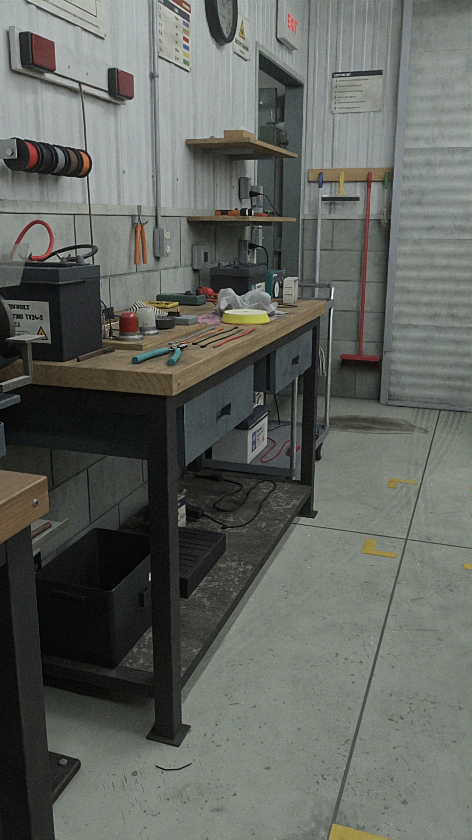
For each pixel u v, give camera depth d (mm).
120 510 2634
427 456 3789
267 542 2439
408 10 4229
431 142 4431
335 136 4643
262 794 1546
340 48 4504
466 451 3879
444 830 1458
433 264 4568
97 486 2452
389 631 2166
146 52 2503
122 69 2370
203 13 2957
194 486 2950
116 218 2409
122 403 1515
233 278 2976
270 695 1870
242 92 3482
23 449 2023
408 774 1605
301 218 4780
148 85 2540
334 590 2405
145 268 2649
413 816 1492
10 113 1847
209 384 1713
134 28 2420
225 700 1849
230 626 2187
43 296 1529
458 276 4539
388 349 4764
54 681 1921
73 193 2155
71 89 2099
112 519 2580
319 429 3735
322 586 2431
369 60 4472
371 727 1754
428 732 1738
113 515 2585
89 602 1714
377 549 2709
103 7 2206
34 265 1570
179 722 1722
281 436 3608
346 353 4977
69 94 2088
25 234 1942
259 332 1995
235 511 2699
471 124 4334
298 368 2580
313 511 3046
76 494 2324
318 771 1612
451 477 3481
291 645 2091
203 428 1713
